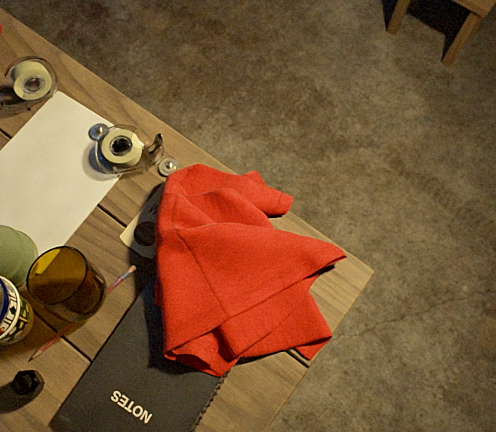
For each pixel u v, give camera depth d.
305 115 1.788
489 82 1.846
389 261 1.603
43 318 0.684
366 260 1.603
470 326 1.534
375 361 1.494
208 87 1.824
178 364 0.652
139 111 0.798
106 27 1.912
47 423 0.637
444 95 1.824
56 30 1.905
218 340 0.655
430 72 1.859
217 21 1.929
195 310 0.653
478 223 1.652
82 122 0.784
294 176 1.703
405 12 1.830
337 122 1.779
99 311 0.687
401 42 1.905
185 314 0.648
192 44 1.890
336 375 1.479
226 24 1.924
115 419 0.628
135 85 1.823
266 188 0.735
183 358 0.647
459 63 1.874
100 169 0.756
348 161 1.726
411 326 1.532
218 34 1.907
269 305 0.676
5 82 0.814
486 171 1.719
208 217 0.696
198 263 0.677
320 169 1.714
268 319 0.667
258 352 0.657
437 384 1.474
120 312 0.687
